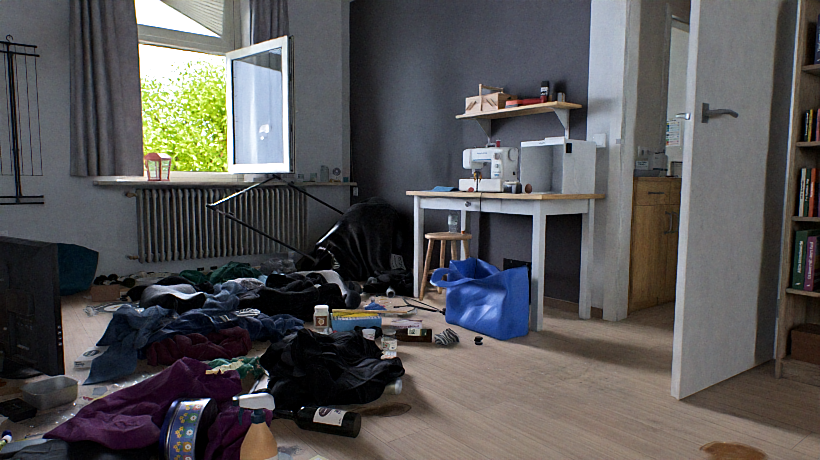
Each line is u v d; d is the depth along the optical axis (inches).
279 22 189.33
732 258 82.98
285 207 196.82
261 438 49.98
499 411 73.35
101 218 165.28
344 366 81.94
